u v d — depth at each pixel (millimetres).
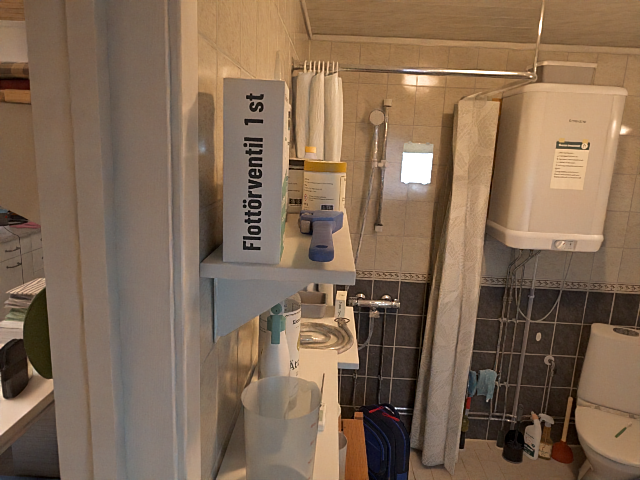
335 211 819
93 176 422
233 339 805
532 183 2094
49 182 436
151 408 494
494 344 2715
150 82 426
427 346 2540
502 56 2395
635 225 2551
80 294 458
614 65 2388
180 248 466
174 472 510
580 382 2562
